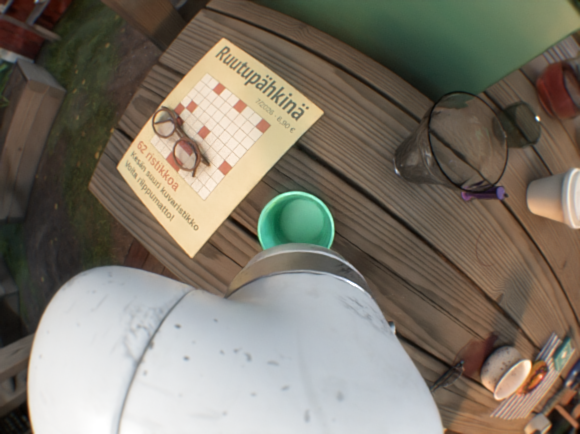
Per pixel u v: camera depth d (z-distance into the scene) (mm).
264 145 341
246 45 337
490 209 313
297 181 344
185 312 51
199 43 345
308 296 75
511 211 313
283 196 249
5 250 1481
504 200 310
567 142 273
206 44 344
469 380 332
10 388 341
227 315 56
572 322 287
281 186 347
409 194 328
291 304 70
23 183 1217
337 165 336
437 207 324
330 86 329
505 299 316
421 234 331
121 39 1155
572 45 359
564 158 279
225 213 354
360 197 336
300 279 85
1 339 1186
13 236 1433
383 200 333
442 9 150
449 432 1089
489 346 323
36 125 1106
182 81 348
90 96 1198
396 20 209
